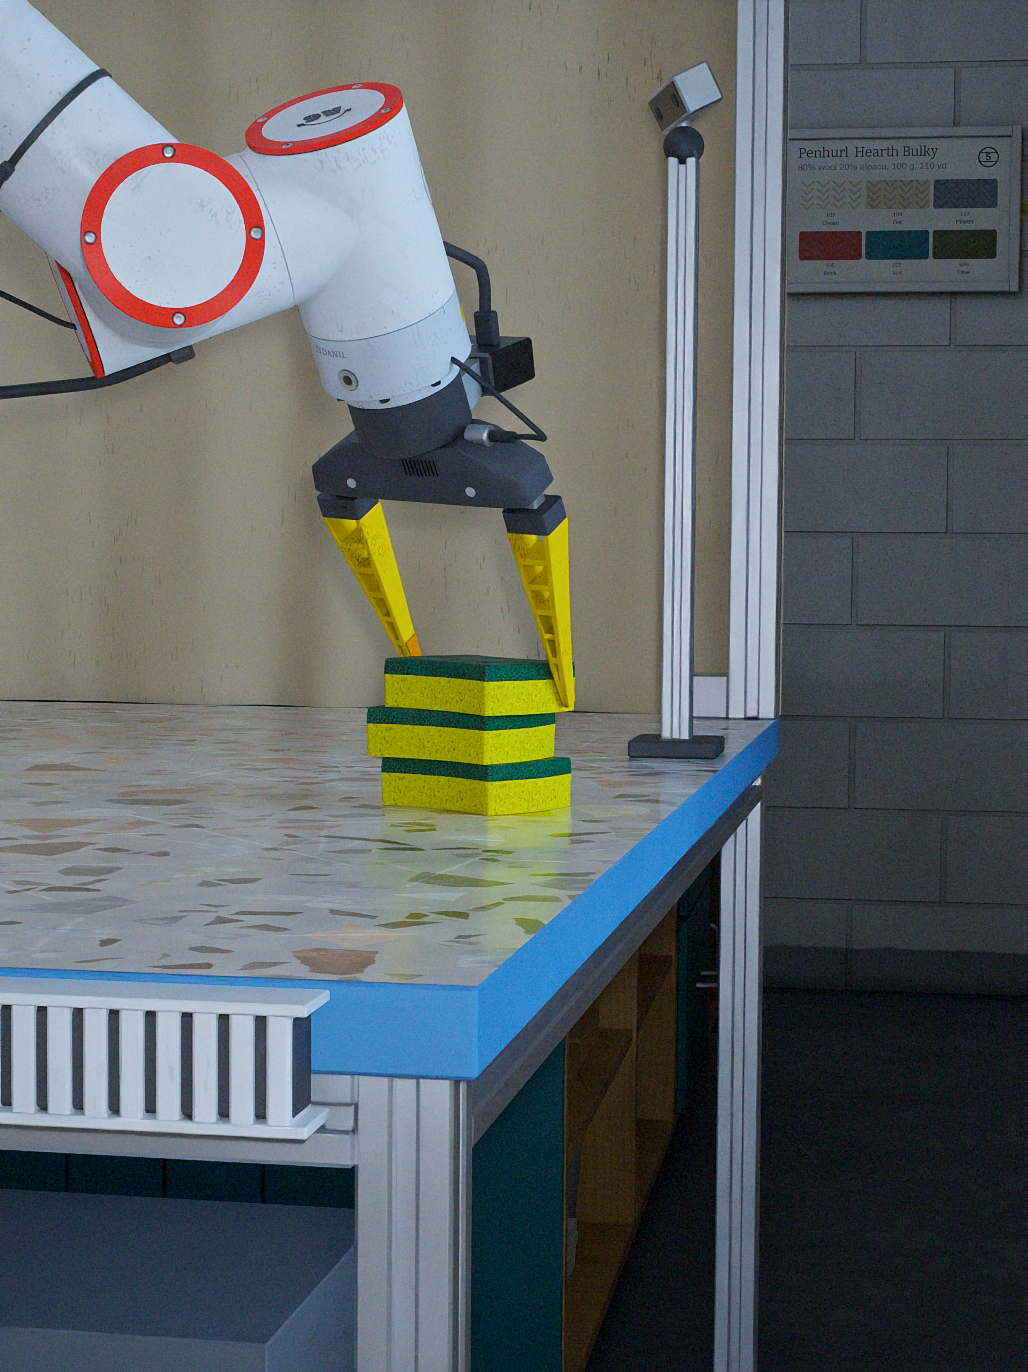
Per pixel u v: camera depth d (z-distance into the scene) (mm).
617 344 2131
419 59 2147
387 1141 852
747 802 1942
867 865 5562
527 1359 2606
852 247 5476
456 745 1357
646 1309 3283
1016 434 5460
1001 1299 3339
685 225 1695
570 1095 2897
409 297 1234
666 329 1701
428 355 1251
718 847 1721
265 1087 819
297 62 2170
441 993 835
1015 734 5497
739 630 2071
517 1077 967
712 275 2101
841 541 5529
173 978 852
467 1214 874
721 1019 2088
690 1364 3066
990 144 5420
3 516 2234
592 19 2123
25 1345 1631
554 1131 2588
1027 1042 5053
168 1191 2654
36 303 2221
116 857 1156
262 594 2204
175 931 942
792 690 5564
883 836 5554
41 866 1123
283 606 2202
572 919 1029
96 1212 1910
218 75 2175
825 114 5480
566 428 2150
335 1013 842
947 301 5464
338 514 1362
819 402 5518
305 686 2192
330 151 1188
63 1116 829
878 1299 3334
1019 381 5452
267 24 2171
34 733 1871
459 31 2134
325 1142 855
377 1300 855
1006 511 5472
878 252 5469
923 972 5557
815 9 5469
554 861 1154
